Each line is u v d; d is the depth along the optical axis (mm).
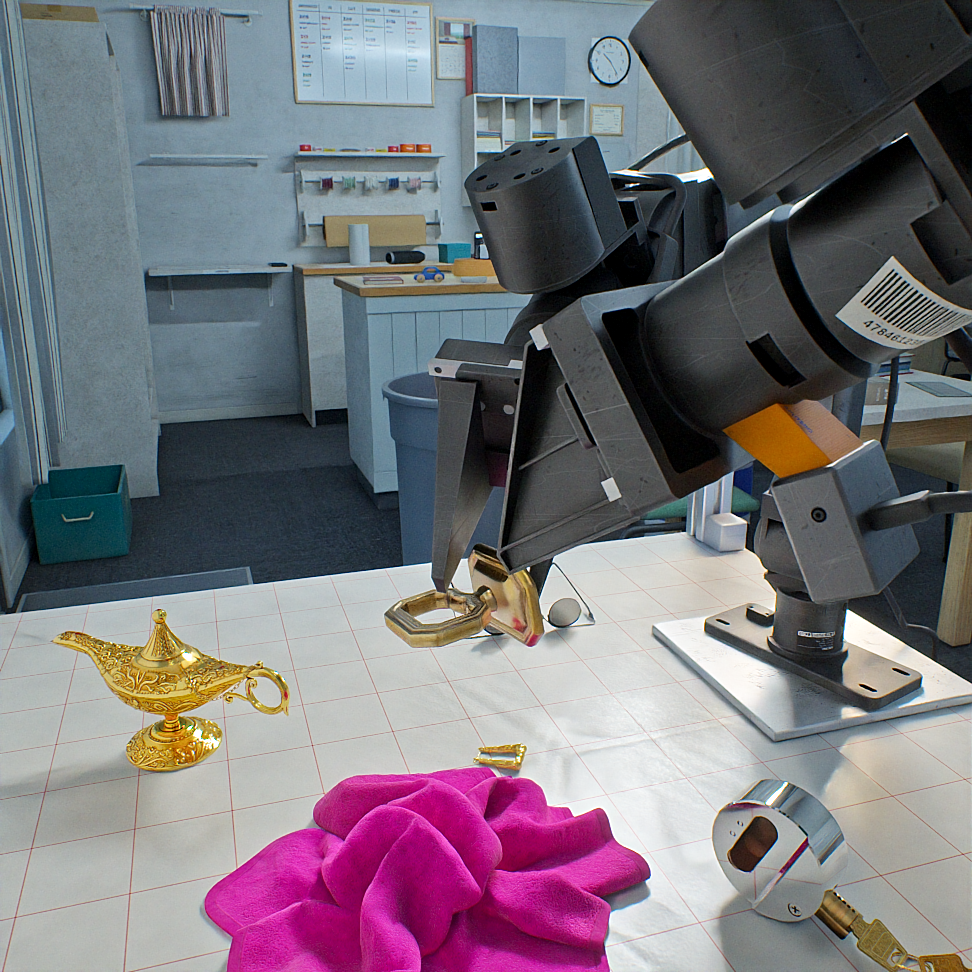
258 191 5225
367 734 734
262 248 5317
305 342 5218
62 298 3709
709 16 238
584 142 468
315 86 5160
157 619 684
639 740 723
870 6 231
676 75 253
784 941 524
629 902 555
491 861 533
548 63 5309
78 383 3816
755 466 4370
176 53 4827
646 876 566
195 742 706
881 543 288
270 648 879
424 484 2705
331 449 4799
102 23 3491
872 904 552
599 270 522
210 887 570
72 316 3739
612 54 5621
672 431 310
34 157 3340
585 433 311
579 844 593
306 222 5219
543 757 701
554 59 5310
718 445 313
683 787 664
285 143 5200
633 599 982
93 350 3799
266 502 3940
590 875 562
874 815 632
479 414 450
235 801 652
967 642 2606
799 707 751
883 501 290
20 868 587
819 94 235
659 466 286
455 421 439
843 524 281
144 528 3630
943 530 3539
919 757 698
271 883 562
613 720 751
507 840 577
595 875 561
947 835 611
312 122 5214
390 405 2744
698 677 819
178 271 4936
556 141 482
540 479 355
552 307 487
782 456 297
